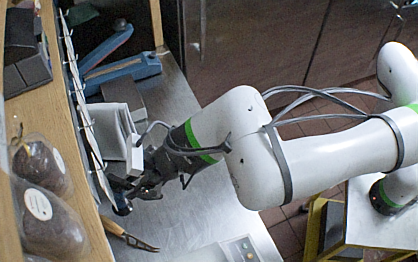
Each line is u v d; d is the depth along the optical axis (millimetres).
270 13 1352
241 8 1267
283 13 1382
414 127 540
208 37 1332
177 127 658
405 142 535
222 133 575
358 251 1400
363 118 614
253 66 1616
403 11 1734
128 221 905
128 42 1297
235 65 1553
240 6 1256
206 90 1621
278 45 1556
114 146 948
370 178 1153
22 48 563
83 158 579
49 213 381
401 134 535
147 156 669
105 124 872
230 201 943
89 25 1365
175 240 879
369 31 1771
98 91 1138
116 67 1132
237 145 543
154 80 1185
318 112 2234
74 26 1365
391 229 1039
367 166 543
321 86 2077
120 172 987
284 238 1763
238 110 568
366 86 2382
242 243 834
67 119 619
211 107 606
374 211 1080
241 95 584
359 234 1036
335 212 1513
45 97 649
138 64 1150
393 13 1711
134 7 1429
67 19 1385
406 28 1920
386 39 1930
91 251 483
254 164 514
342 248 1075
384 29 1819
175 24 1335
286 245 1740
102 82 1112
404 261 1648
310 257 1491
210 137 594
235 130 554
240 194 522
